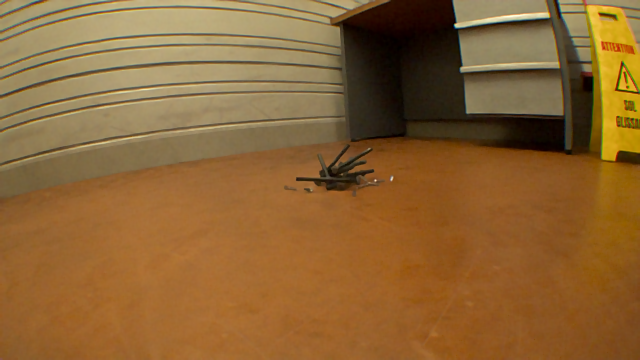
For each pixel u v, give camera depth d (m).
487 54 0.859
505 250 0.195
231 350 0.115
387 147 1.140
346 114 1.539
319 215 0.334
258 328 0.135
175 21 0.978
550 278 0.139
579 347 0.070
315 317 0.146
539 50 0.687
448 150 0.936
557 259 0.158
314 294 0.171
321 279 0.189
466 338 0.111
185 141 1.108
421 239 0.243
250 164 0.857
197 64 1.101
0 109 0.419
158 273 0.189
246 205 0.392
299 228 0.294
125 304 0.139
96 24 0.723
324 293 0.171
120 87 0.874
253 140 1.328
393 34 1.640
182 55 1.037
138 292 0.157
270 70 1.338
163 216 0.345
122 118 0.903
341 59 1.631
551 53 0.652
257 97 1.313
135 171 0.921
